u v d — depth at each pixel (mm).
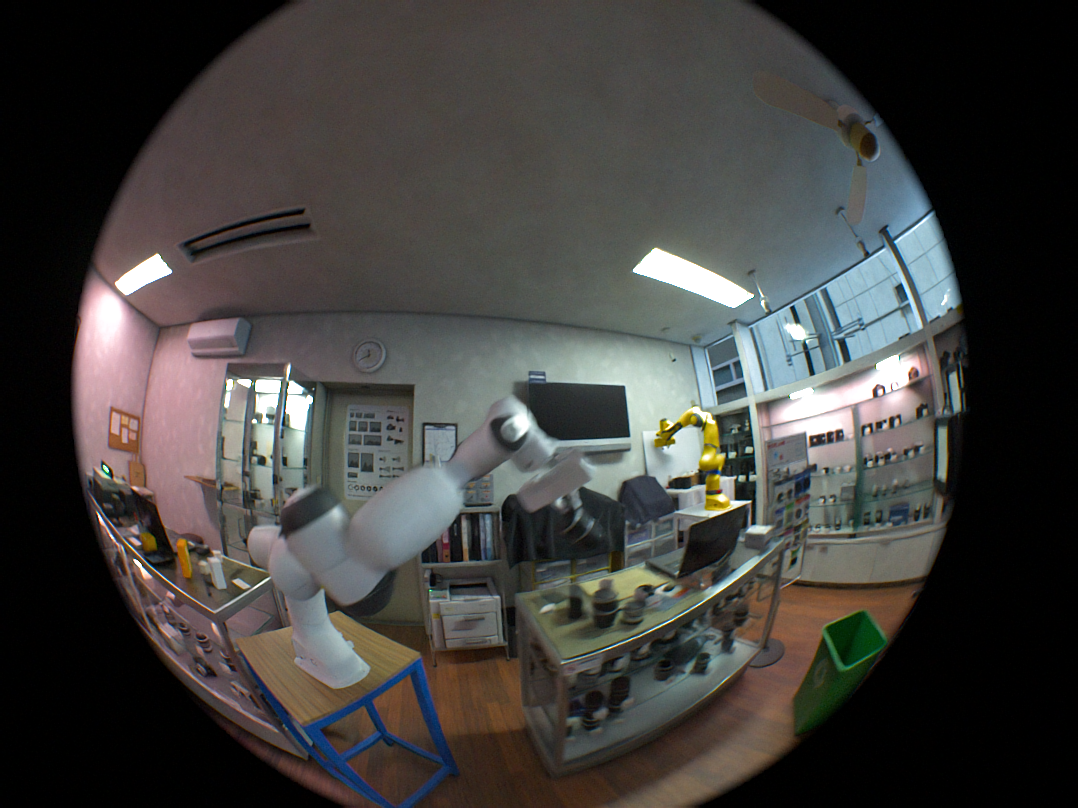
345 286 1594
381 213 1076
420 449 1828
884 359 671
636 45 327
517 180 992
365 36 226
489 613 1324
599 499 1794
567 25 295
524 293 1904
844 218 576
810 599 816
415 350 1990
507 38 357
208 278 1001
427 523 326
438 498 357
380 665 402
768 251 1193
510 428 570
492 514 1589
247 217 764
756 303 1830
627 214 1164
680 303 1982
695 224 1151
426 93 539
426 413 1902
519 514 1556
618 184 987
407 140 725
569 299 1991
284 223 1006
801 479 905
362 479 1876
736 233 1135
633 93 534
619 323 2370
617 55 388
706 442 1644
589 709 479
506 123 711
